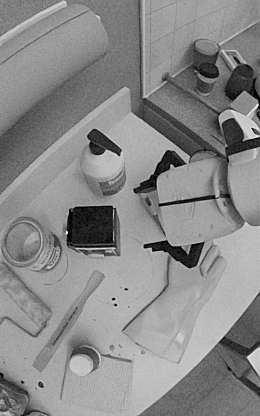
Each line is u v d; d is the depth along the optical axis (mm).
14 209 616
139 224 628
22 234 589
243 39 865
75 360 416
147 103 770
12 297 534
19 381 502
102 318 559
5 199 560
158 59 648
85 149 530
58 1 312
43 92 299
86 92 555
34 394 490
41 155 587
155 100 749
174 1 487
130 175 670
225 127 263
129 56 565
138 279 586
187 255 357
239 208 251
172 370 511
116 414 464
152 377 507
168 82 774
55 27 259
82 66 318
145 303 568
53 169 639
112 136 711
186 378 1241
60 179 675
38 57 262
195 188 307
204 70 654
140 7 443
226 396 1175
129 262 600
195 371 1253
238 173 246
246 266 583
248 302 554
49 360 521
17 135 484
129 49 544
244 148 239
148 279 586
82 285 586
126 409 471
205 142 703
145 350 531
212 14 641
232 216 280
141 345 523
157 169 383
